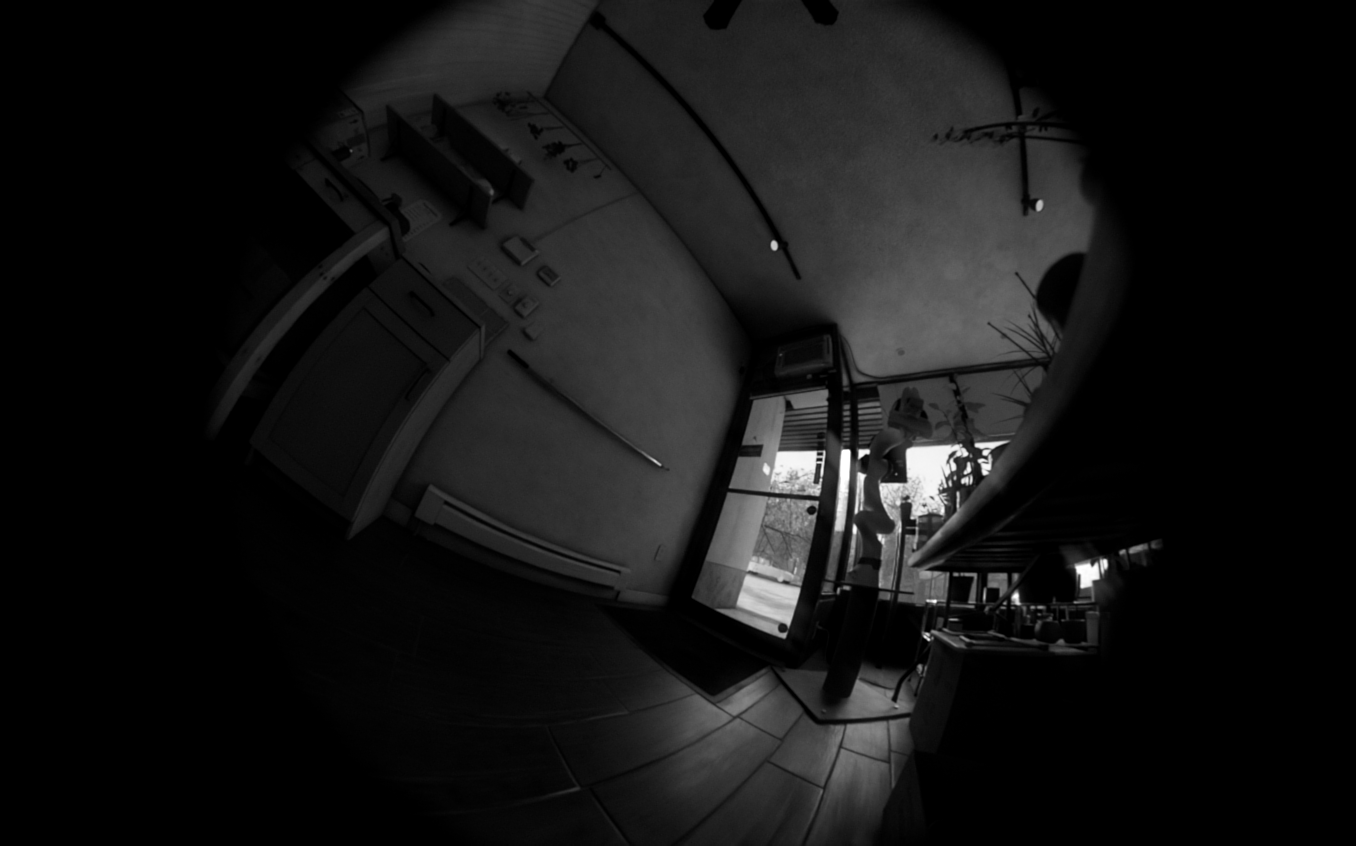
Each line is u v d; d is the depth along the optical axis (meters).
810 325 2.328
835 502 1.310
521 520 0.980
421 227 0.574
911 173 0.774
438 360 0.525
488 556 0.831
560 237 1.169
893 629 1.131
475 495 0.839
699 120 1.002
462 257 0.771
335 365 0.269
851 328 2.128
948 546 0.458
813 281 1.909
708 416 2.088
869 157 0.842
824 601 1.199
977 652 0.208
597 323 1.371
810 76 0.524
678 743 0.297
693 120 1.019
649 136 1.186
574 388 1.252
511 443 0.990
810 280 1.914
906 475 1.714
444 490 0.738
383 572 0.309
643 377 1.609
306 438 0.199
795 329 2.452
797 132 0.904
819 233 1.514
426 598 0.368
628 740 0.273
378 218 0.264
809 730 0.368
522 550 0.901
